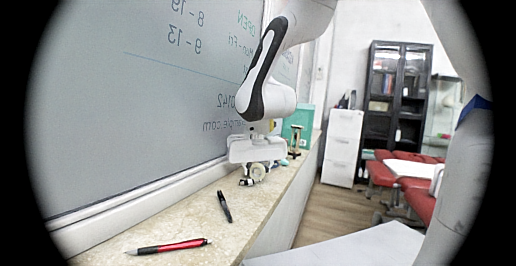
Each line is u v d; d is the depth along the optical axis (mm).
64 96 255
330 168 2716
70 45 251
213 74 603
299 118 1323
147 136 410
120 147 354
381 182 1151
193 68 516
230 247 349
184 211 449
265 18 887
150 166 426
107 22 297
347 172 2644
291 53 1495
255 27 839
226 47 650
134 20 342
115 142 343
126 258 284
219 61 624
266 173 769
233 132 775
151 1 368
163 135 451
